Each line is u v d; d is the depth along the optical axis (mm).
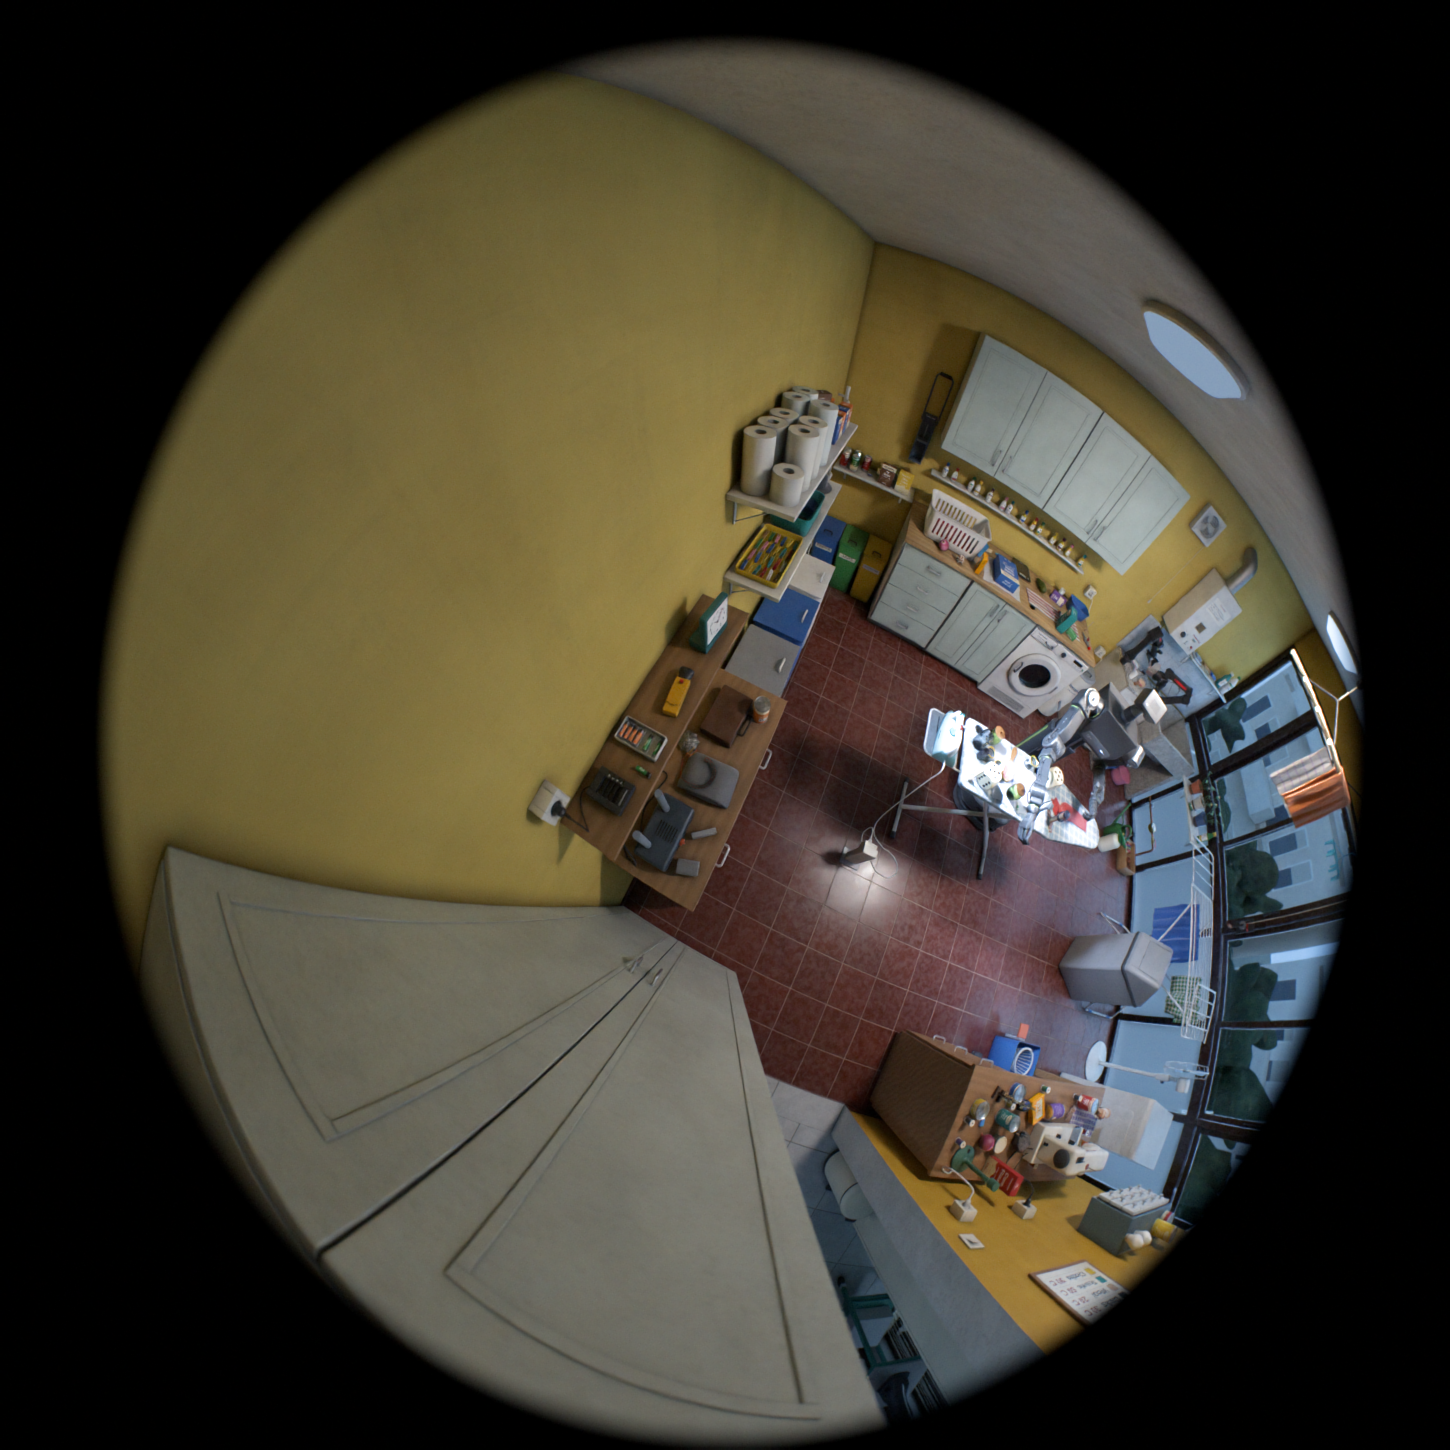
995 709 2597
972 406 1315
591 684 824
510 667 546
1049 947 1830
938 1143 901
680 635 1173
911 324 1261
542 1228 119
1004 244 327
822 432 959
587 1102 296
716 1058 608
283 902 181
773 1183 278
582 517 550
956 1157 822
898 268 1011
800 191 391
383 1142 98
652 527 771
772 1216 217
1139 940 1228
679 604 1110
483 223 119
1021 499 1735
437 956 363
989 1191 716
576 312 296
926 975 1811
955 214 298
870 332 1419
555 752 783
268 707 176
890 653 2734
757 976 1816
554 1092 283
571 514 522
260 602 141
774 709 1602
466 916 538
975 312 1007
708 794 1385
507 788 653
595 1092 323
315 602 201
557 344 308
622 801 924
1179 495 790
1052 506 1443
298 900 205
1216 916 966
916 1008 1731
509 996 410
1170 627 1377
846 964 1850
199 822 103
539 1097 261
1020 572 2000
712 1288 117
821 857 2096
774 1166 315
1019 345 1010
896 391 1664
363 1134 91
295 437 110
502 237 147
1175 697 1413
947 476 1942
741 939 1896
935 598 2256
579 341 333
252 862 169
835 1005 1753
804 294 754
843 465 2161
